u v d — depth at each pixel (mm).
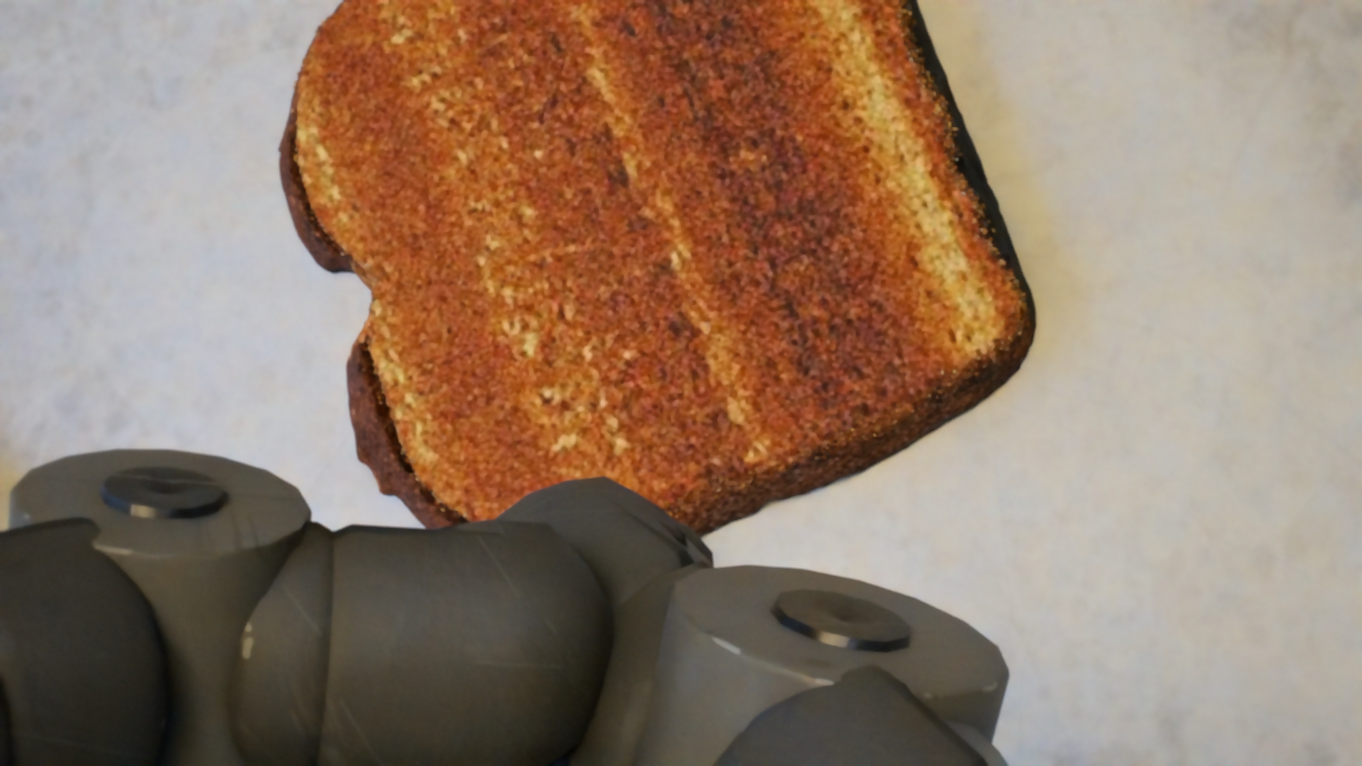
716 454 275
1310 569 268
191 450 305
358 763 92
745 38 286
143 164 316
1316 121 280
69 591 82
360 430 292
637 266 282
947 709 86
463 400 284
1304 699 265
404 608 90
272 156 312
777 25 286
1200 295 279
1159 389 277
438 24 297
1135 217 283
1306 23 283
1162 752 268
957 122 282
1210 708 267
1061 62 289
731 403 276
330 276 306
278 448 302
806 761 79
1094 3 290
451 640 91
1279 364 275
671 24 289
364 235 292
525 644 92
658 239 283
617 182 286
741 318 278
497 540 95
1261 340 276
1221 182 281
